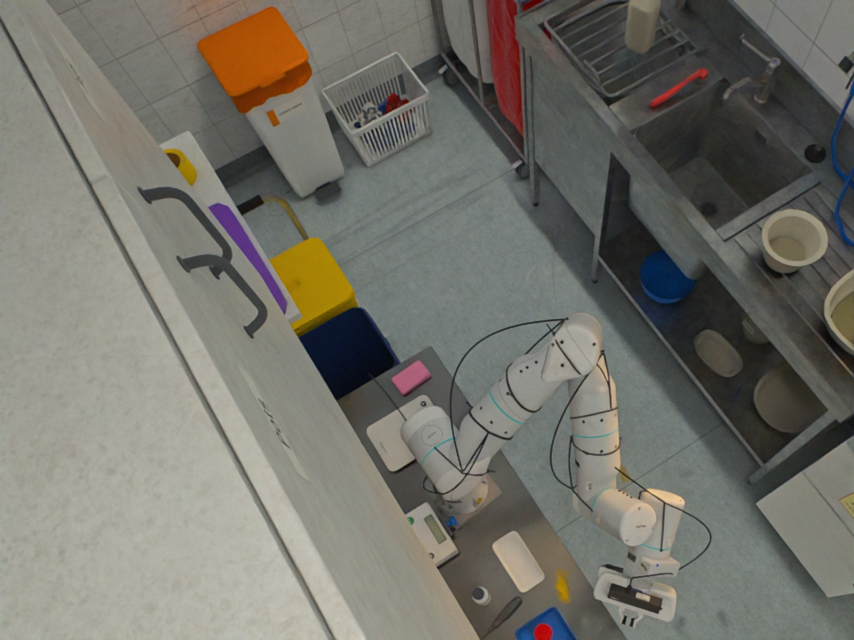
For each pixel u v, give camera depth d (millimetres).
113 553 365
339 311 1992
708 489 2559
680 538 2506
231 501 372
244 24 2431
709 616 2421
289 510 370
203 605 355
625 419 2649
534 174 2737
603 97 2010
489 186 2987
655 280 2562
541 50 2046
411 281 2854
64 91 465
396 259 2887
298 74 2425
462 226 2929
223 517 369
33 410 390
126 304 410
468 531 1611
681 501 1242
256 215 2969
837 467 1798
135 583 359
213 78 2582
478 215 2943
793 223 1772
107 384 394
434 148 3054
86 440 384
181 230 591
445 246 2901
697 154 2263
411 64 3045
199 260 495
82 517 371
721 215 2214
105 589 359
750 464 2584
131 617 354
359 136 3080
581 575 1574
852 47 1675
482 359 2740
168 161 831
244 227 1497
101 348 401
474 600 1478
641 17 1891
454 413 1701
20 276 417
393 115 2838
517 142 3053
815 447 2598
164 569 361
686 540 2503
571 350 1040
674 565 1270
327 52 2762
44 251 422
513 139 3059
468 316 2799
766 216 1863
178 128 2669
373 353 2224
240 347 518
